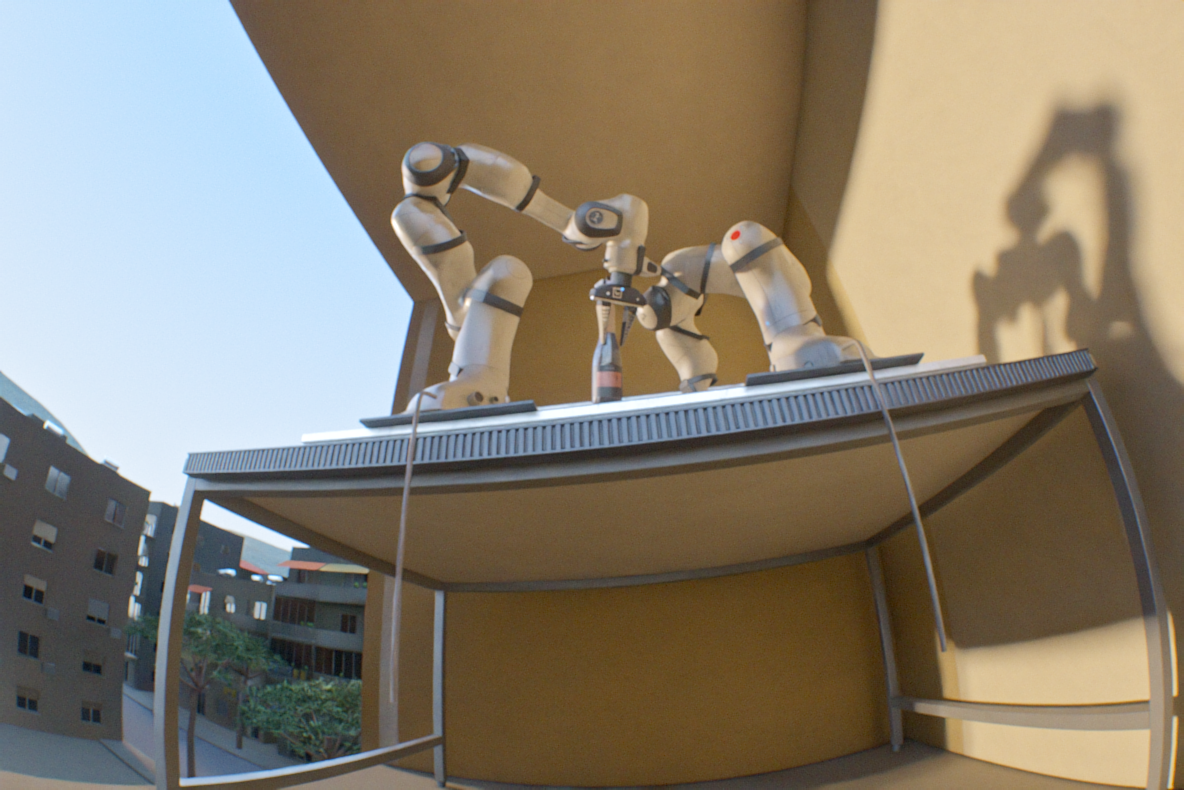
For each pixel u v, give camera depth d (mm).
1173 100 227
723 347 2325
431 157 878
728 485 813
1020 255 752
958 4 658
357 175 2064
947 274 1070
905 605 1407
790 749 1334
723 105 1864
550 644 1732
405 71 1646
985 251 880
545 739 1520
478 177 974
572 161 2120
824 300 2077
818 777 1122
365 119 1811
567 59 1677
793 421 574
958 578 1074
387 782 1271
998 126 706
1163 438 383
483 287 894
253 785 582
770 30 1537
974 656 926
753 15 1487
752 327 2357
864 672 1426
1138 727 241
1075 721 407
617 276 1069
